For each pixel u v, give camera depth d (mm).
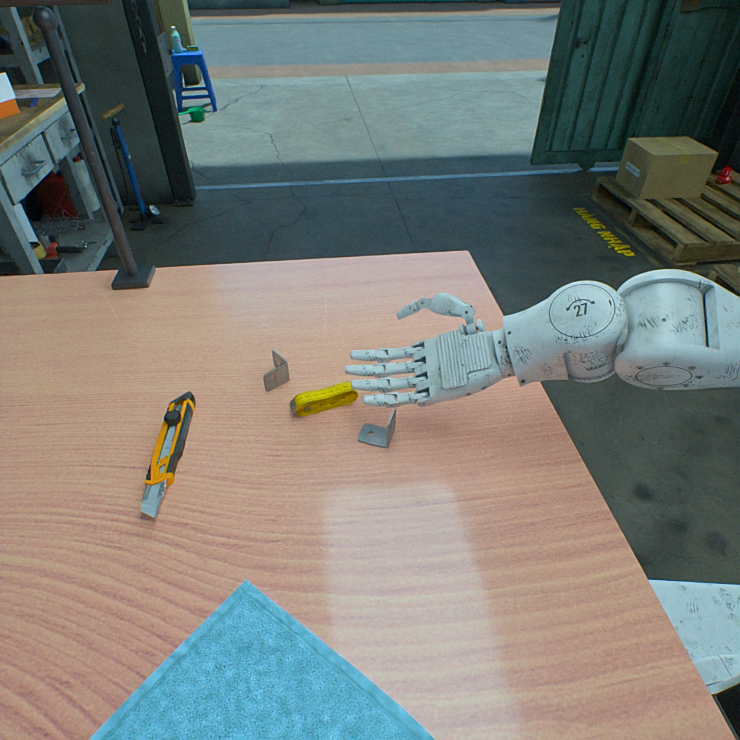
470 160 3748
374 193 3272
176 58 4476
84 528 518
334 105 4945
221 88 5486
